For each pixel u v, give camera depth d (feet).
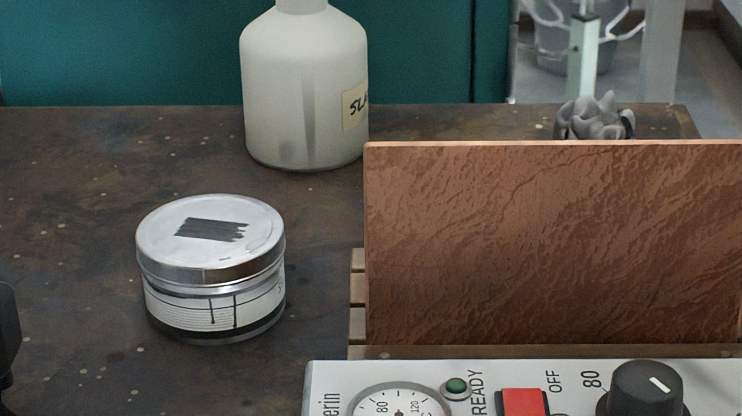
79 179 2.983
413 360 1.904
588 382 1.847
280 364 2.320
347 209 2.840
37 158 3.084
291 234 2.743
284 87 2.888
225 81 3.847
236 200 2.502
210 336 2.357
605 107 3.091
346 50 2.890
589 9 9.393
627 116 3.069
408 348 2.129
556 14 10.540
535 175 1.979
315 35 2.875
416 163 1.970
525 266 2.066
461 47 3.787
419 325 2.128
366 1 3.714
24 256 2.672
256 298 2.357
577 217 2.018
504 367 1.882
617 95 10.509
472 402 1.808
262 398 2.231
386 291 2.093
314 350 2.358
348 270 2.609
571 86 9.661
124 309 2.488
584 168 1.973
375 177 1.983
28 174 3.009
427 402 1.793
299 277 2.586
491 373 1.869
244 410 2.201
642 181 1.984
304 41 2.865
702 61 11.152
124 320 2.453
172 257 2.312
